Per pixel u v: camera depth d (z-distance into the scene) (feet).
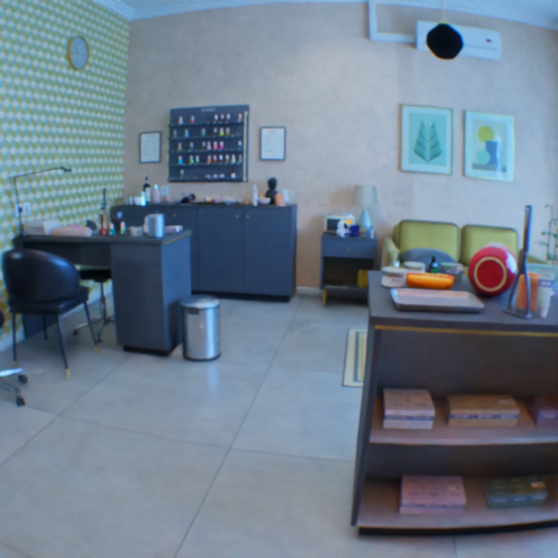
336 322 11.759
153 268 8.756
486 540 4.072
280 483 5.397
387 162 12.891
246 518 4.715
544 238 12.490
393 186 13.030
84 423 6.496
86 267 10.098
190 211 13.100
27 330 9.832
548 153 11.836
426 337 4.500
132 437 6.260
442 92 12.062
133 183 14.387
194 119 13.494
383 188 13.097
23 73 8.574
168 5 12.478
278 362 9.221
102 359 9.000
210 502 4.969
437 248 12.217
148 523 4.488
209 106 13.318
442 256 11.011
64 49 9.930
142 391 7.738
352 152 13.002
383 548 4.176
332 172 13.248
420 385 4.632
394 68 12.145
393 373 4.652
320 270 12.790
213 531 4.463
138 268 8.815
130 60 13.382
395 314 3.693
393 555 4.053
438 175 12.704
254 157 13.533
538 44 10.980
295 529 4.543
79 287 8.121
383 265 11.588
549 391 4.385
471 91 11.876
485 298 4.208
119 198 14.283
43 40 8.965
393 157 12.823
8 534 3.822
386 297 4.208
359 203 12.530
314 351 9.821
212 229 13.114
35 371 8.146
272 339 10.503
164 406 7.263
